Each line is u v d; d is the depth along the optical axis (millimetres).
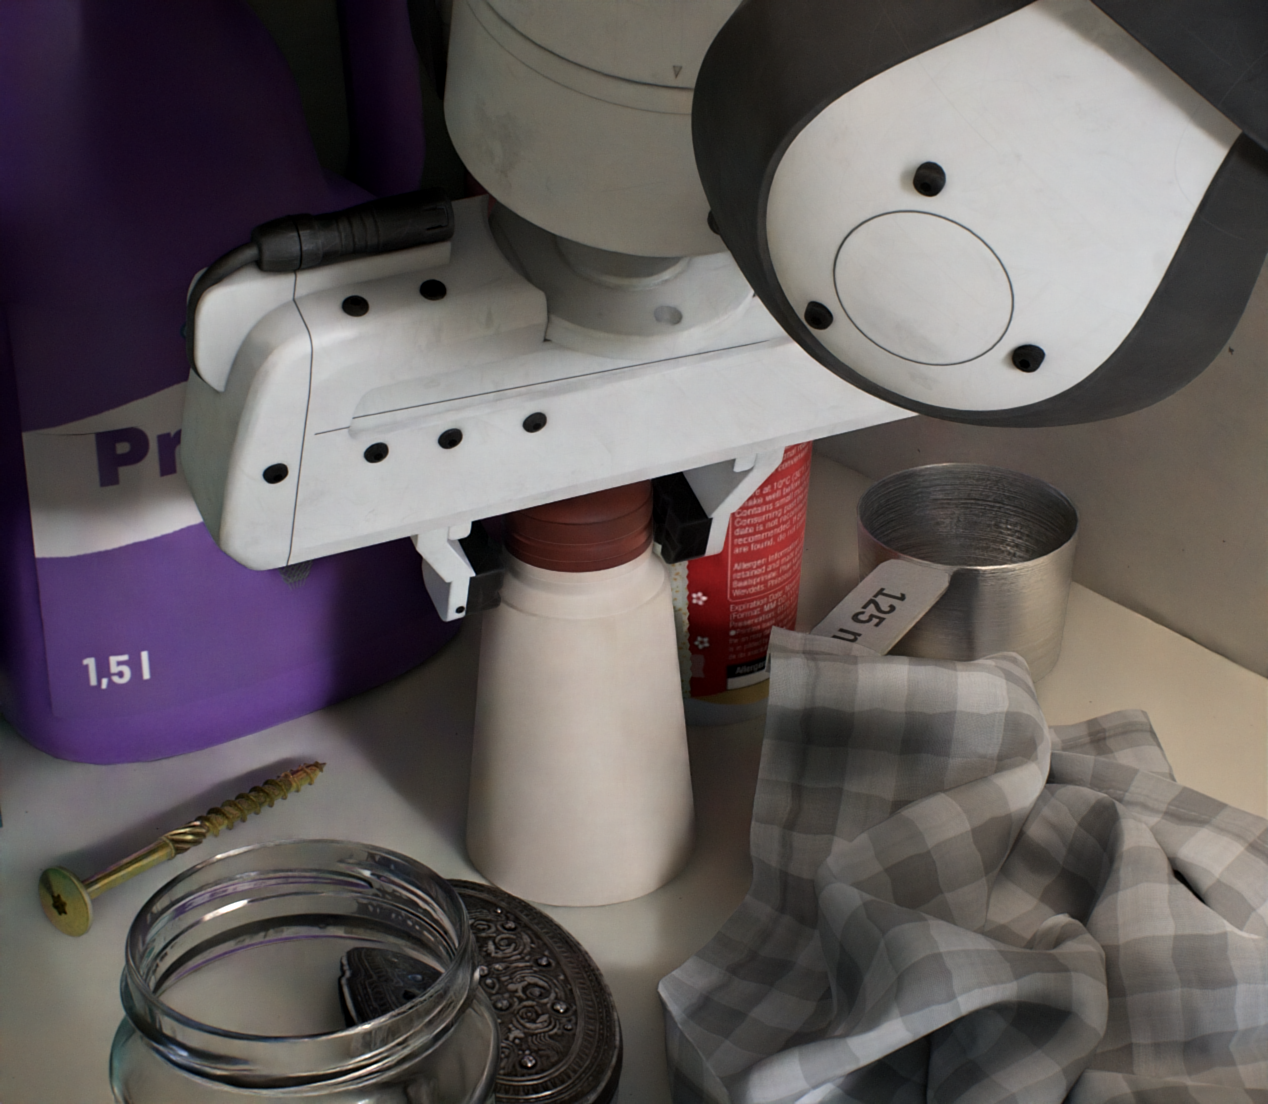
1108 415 531
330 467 684
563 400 701
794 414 740
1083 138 479
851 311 509
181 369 796
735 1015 746
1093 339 502
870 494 899
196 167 774
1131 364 509
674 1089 702
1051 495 901
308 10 1037
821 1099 716
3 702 852
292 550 699
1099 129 478
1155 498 909
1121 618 922
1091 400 517
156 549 815
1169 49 463
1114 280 493
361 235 654
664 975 765
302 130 802
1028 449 945
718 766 850
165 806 832
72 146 755
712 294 689
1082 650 905
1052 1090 678
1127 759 842
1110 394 516
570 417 706
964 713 776
